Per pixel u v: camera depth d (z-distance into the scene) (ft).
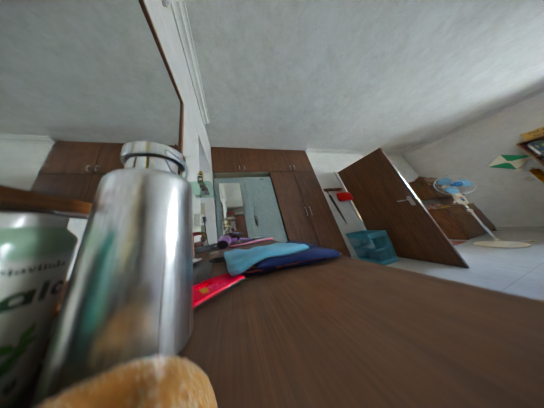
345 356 0.235
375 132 8.227
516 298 0.308
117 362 0.224
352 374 0.207
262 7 2.934
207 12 2.896
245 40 3.409
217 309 0.437
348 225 7.259
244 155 7.568
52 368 0.211
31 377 0.253
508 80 5.789
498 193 8.025
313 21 3.249
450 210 7.767
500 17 3.670
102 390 0.171
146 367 0.193
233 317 0.385
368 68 4.494
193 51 3.443
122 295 0.258
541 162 6.417
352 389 0.190
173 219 0.373
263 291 0.514
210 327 0.357
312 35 3.494
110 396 0.164
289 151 8.726
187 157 2.468
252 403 0.190
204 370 0.246
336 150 9.686
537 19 3.831
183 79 2.931
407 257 5.750
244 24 3.140
